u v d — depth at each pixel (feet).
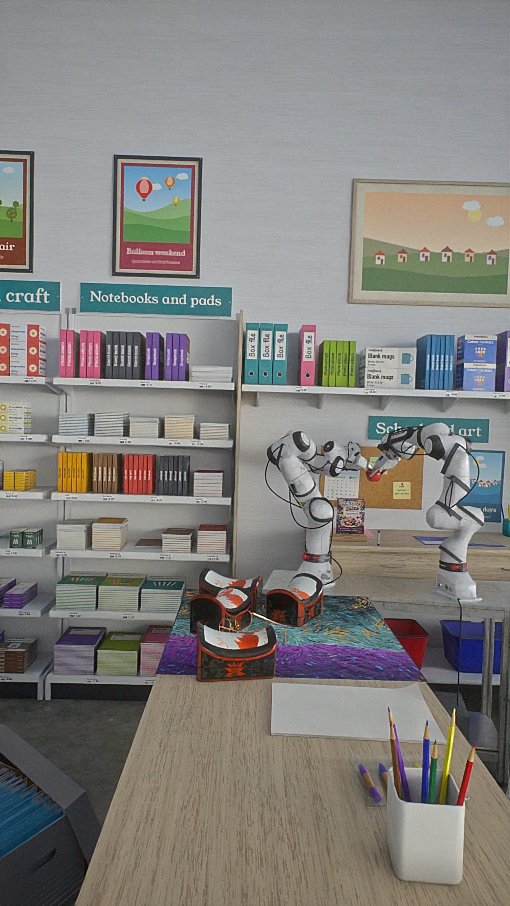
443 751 3.441
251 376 11.065
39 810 6.441
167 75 11.710
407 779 2.677
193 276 11.812
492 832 2.766
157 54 11.693
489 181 11.826
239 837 2.675
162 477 10.850
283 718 3.727
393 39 11.707
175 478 10.869
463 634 11.623
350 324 11.922
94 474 10.843
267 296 11.891
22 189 11.751
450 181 11.767
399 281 11.863
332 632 5.356
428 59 11.726
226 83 11.722
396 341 11.941
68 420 10.777
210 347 11.778
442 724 3.755
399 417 11.968
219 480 10.834
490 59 11.733
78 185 11.784
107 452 11.850
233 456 11.808
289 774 3.165
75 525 10.847
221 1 11.661
